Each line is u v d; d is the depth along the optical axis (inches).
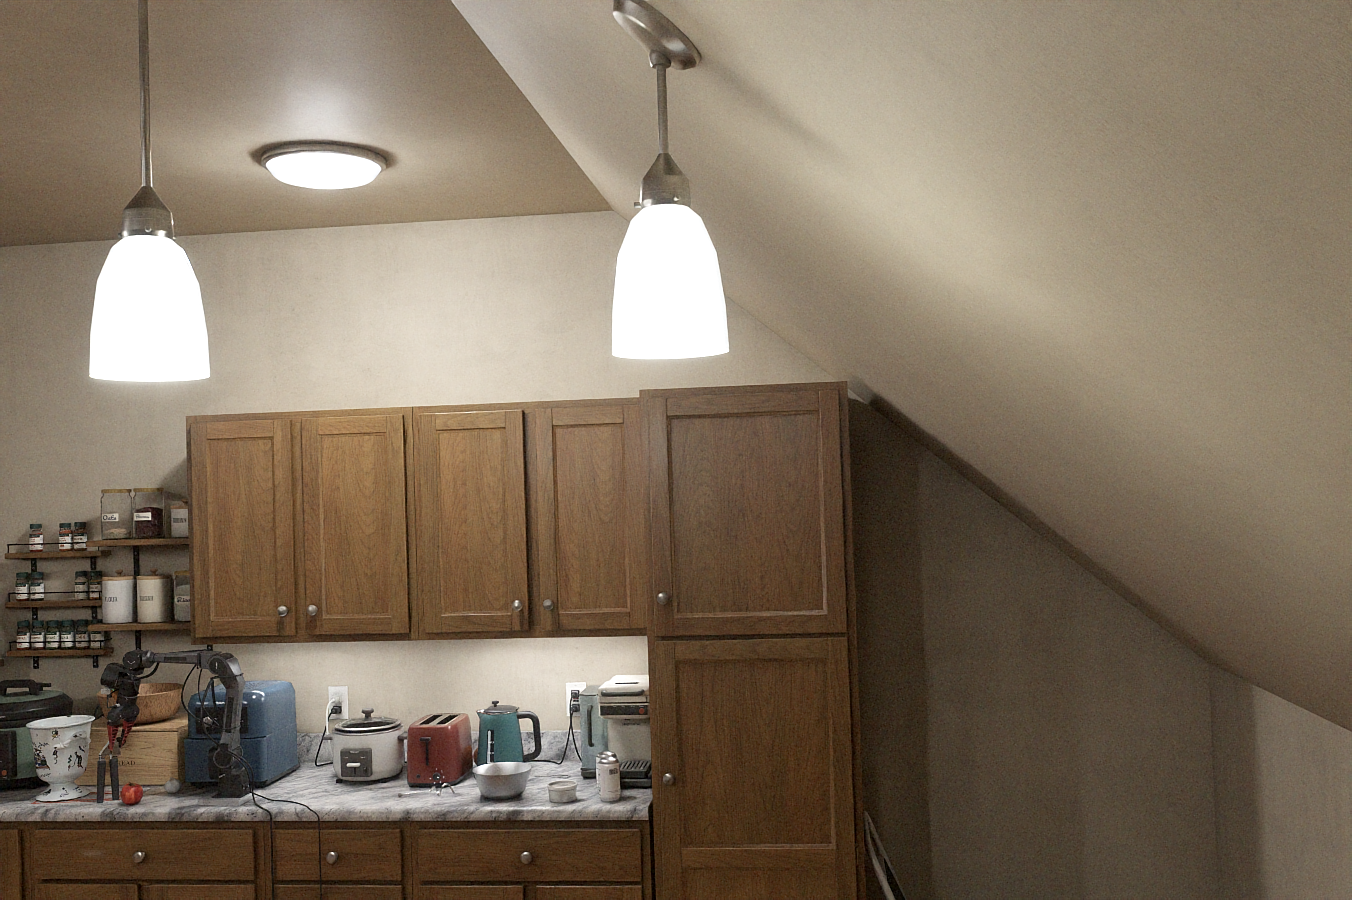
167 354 56.09
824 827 140.68
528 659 169.88
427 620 158.29
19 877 151.06
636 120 84.88
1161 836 160.31
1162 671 160.73
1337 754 120.29
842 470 141.87
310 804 148.88
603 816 143.04
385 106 120.54
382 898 145.85
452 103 120.33
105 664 176.56
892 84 40.66
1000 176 41.46
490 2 82.74
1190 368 46.19
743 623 141.91
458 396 171.73
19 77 108.64
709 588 142.68
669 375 168.58
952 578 163.90
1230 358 41.84
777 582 141.84
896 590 164.66
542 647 169.70
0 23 96.28
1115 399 59.66
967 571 163.70
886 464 165.15
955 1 31.41
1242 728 147.86
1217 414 49.33
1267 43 23.36
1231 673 150.18
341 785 158.09
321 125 126.02
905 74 38.92
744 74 52.98
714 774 142.16
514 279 171.21
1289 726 132.66
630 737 157.27
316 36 101.45
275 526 160.87
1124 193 35.15
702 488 143.01
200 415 163.08
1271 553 66.93
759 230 91.33
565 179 151.70
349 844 146.43
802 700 141.25
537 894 143.85
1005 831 162.47
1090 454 78.83
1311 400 39.93
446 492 158.64
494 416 157.90
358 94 116.62
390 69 110.02
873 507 165.22
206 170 141.78
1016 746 162.54
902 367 105.37
